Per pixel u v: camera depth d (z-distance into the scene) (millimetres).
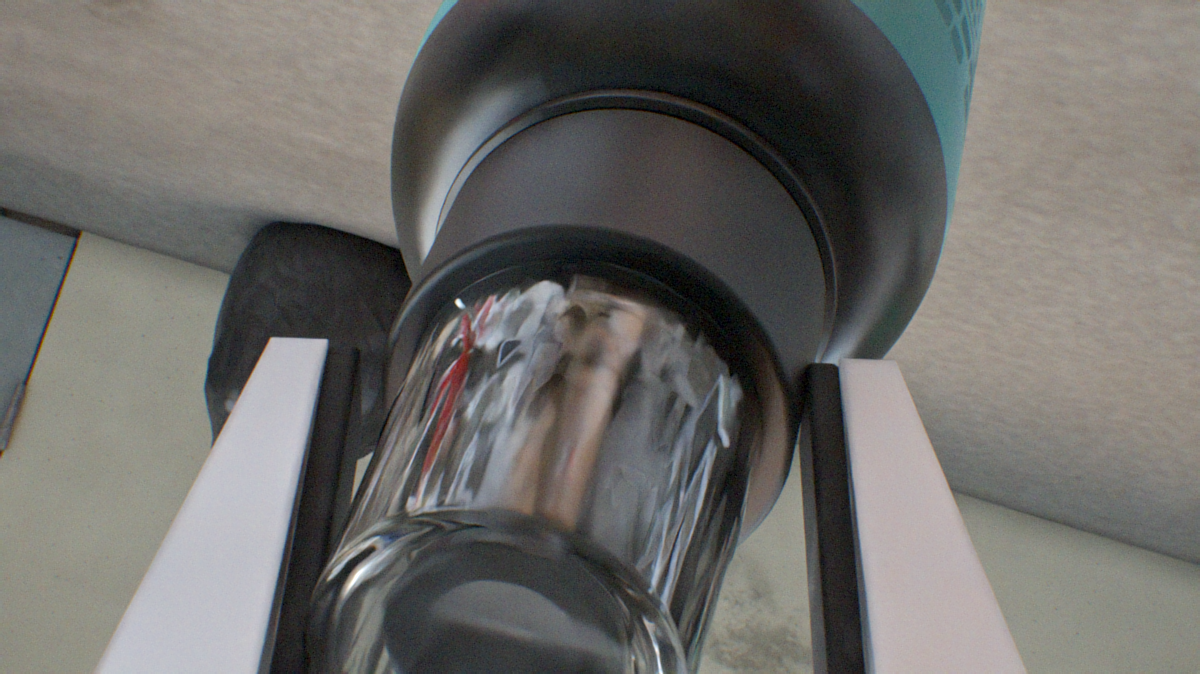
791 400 165
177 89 3440
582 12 180
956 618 146
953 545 152
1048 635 4066
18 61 3497
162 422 3999
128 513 3954
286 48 3225
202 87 3411
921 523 154
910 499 156
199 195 3787
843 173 180
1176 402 3520
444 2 194
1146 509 3949
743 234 168
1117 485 3885
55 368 4004
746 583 4034
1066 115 2839
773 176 176
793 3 181
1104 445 3744
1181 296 3197
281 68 3286
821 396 167
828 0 183
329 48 3191
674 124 174
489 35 183
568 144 172
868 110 181
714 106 178
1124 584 4103
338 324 3687
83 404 3993
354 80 3260
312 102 3360
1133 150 2873
